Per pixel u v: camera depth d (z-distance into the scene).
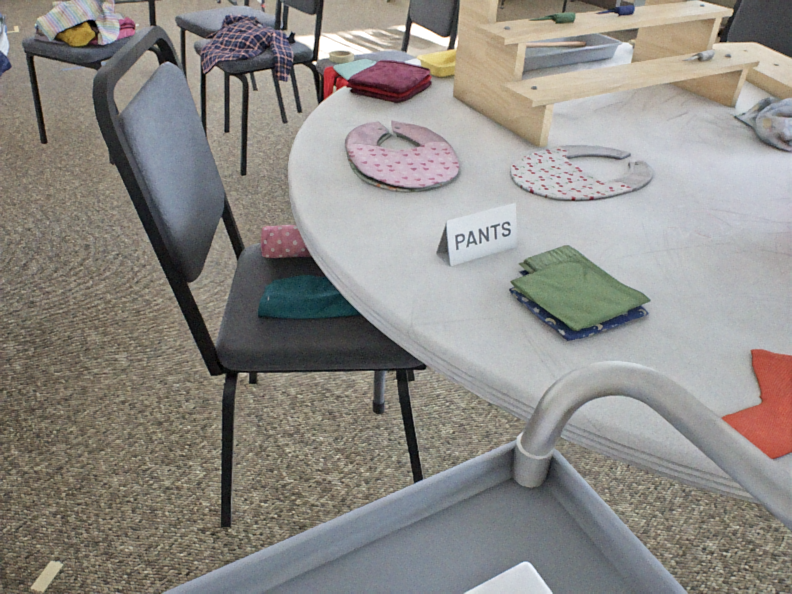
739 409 0.643
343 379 1.713
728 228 0.941
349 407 1.631
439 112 1.293
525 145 1.169
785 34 2.205
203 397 1.645
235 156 2.836
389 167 1.053
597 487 1.452
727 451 0.349
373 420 1.597
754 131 1.257
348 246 0.872
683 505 1.420
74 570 1.258
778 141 1.182
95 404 1.615
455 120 1.260
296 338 1.142
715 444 0.354
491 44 1.209
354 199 0.982
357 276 0.814
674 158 1.141
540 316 0.742
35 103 2.797
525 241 0.895
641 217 0.961
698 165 1.119
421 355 0.740
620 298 0.757
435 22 2.396
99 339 1.816
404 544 0.391
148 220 0.945
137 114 0.923
